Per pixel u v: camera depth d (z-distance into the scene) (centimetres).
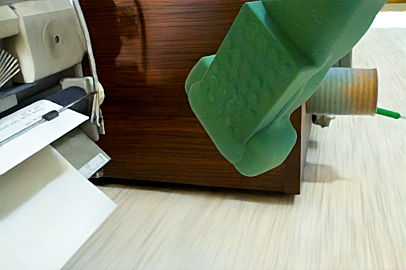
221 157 57.3
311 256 45.3
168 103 56.7
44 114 34.7
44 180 36.4
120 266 45.7
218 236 50.4
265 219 53.3
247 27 9.2
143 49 55.0
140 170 62.0
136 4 53.1
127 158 62.0
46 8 39.5
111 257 47.4
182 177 60.3
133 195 61.9
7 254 29.4
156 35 53.8
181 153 58.9
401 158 67.9
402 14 438.1
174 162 59.8
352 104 56.0
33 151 30.2
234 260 45.7
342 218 52.1
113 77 57.8
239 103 10.1
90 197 38.6
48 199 35.3
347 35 8.4
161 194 61.7
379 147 73.0
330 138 78.8
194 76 11.5
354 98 55.5
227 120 10.6
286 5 8.7
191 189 62.7
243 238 49.6
